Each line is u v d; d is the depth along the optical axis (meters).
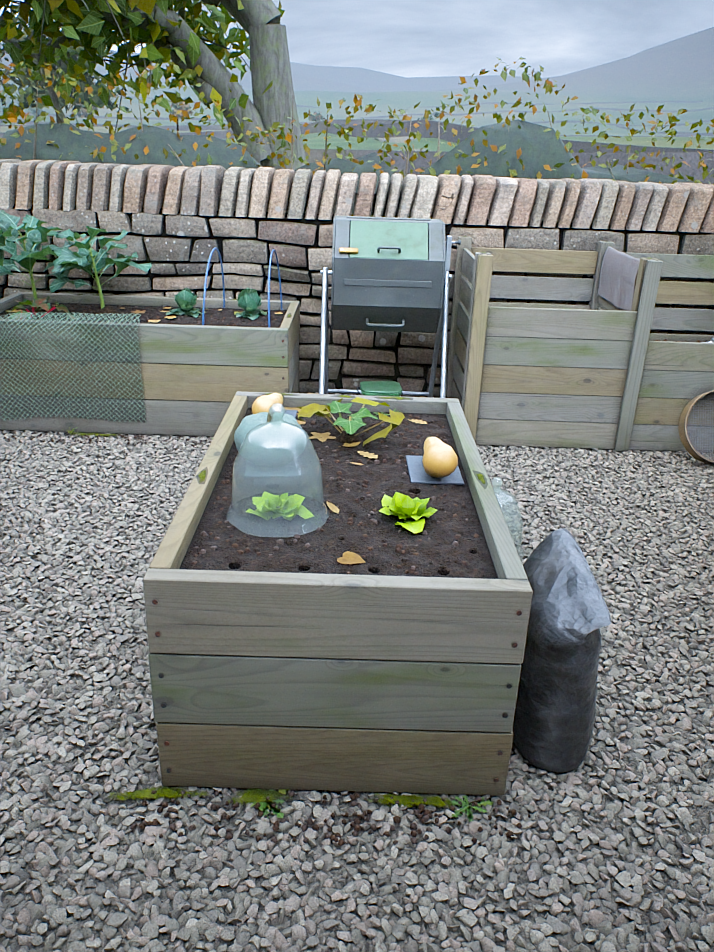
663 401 3.815
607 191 4.187
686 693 2.157
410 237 3.693
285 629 1.611
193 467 3.558
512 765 1.888
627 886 1.585
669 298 4.343
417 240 3.687
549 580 1.897
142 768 1.851
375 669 1.649
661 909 1.538
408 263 3.653
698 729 2.027
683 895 1.565
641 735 2.000
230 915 1.507
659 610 2.557
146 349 3.721
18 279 4.390
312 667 1.648
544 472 3.607
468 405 3.801
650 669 2.271
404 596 1.577
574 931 1.494
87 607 2.475
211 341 3.704
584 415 3.846
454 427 2.501
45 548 2.798
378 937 1.465
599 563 2.820
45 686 2.115
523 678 1.861
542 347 3.711
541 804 1.777
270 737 1.724
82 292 4.437
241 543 1.818
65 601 2.491
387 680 1.661
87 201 4.227
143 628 2.357
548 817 1.749
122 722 1.974
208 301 4.328
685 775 1.868
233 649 1.631
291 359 3.935
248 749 1.738
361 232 3.698
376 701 1.683
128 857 1.608
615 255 4.040
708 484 3.564
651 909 1.546
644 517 3.208
